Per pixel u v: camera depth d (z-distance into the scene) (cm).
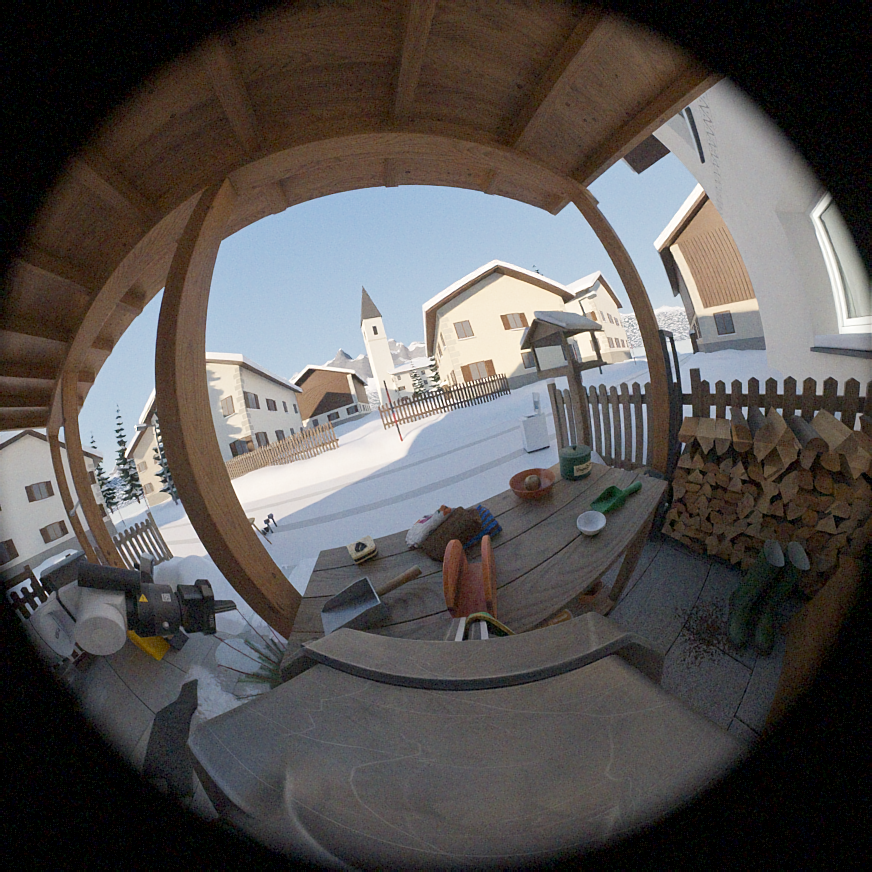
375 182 54.0
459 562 30.4
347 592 30.4
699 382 41.6
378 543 52.6
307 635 19.6
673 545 46.7
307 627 21.6
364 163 37.4
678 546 43.3
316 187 42.6
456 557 29.5
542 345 102.0
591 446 145.6
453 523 45.5
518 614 21.1
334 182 44.2
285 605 29.3
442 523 48.2
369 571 40.5
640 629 23.8
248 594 23.7
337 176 40.7
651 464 85.8
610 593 40.6
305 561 137.8
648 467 80.7
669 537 49.5
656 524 59.6
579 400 88.3
